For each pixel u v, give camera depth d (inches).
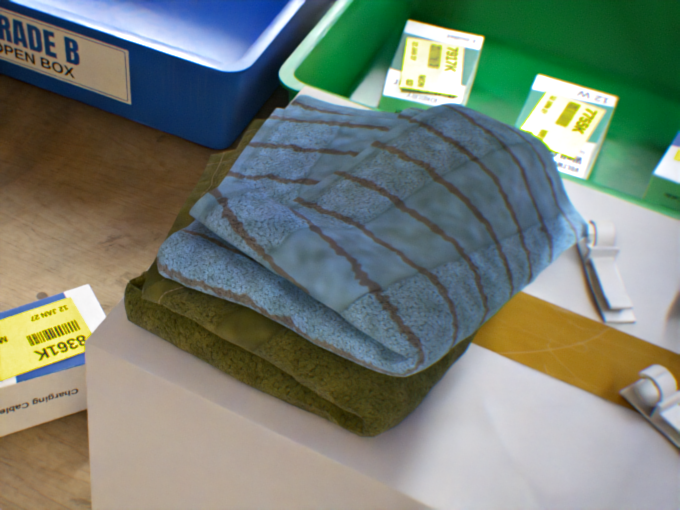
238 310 22.29
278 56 42.01
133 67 40.32
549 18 44.80
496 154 24.42
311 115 26.49
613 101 40.34
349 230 22.30
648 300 24.83
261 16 46.92
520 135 25.70
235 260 22.52
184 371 23.22
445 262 21.72
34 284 36.72
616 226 26.39
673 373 23.44
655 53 43.58
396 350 20.66
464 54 42.36
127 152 41.20
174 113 40.91
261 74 40.97
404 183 23.30
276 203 22.42
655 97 43.80
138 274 37.11
